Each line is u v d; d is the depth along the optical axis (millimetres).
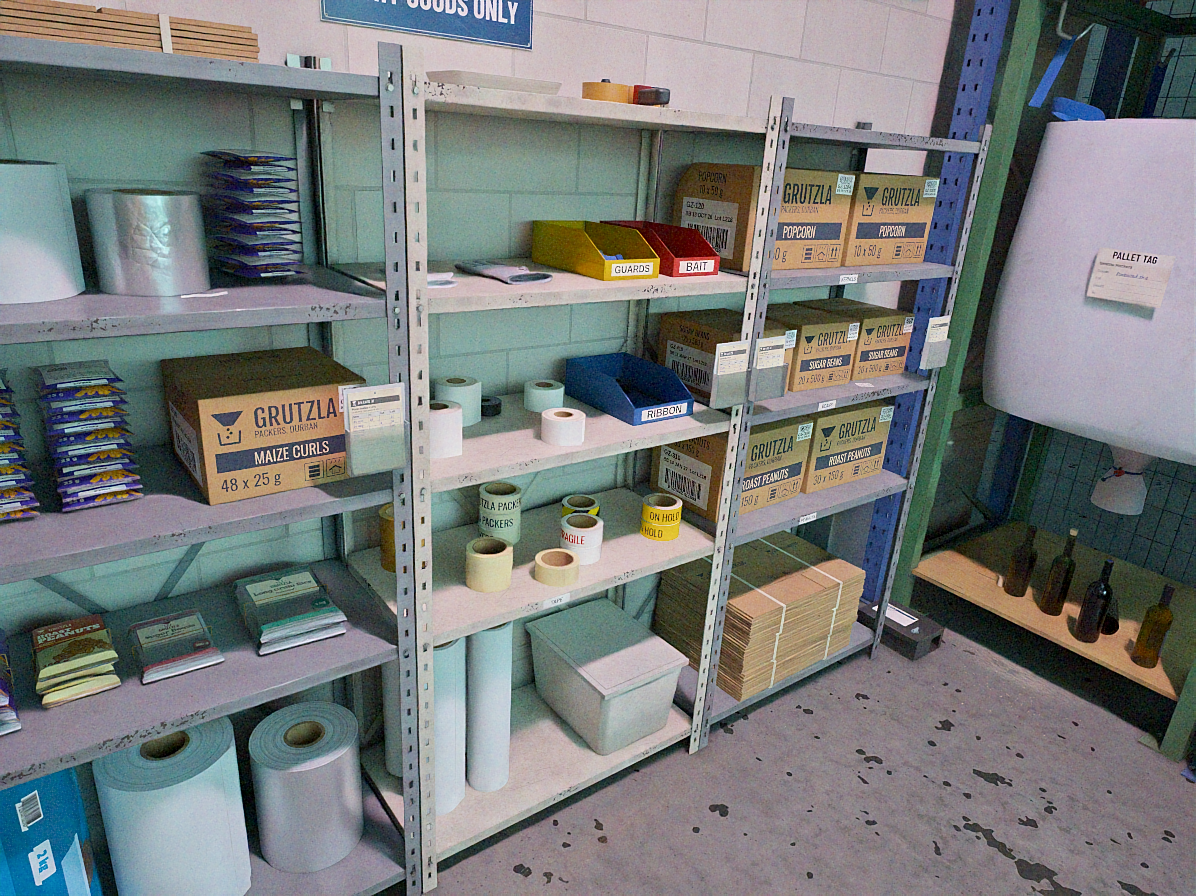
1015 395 2800
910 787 2389
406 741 1764
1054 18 2842
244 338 1722
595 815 2214
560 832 2151
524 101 1453
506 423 1944
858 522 3231
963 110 2723
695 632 2674
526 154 1982
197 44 1163
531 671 2577
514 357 2152
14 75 1362
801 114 2503
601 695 2173
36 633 1500
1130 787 2448
